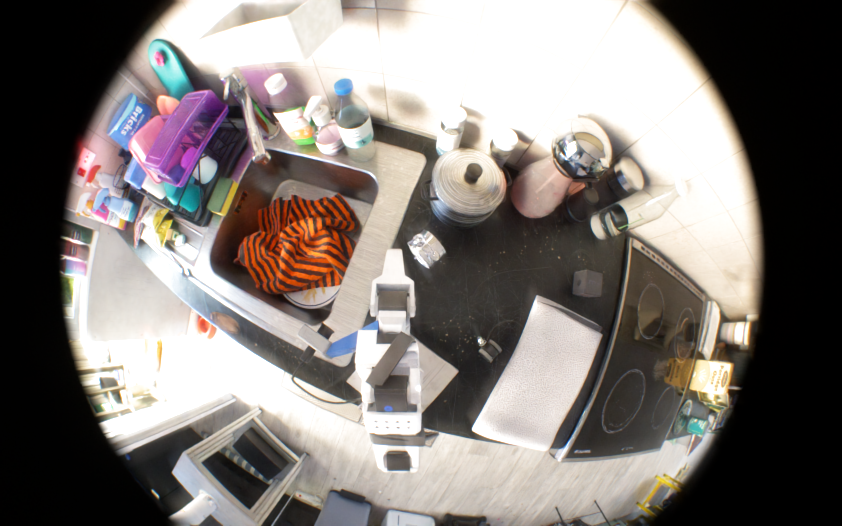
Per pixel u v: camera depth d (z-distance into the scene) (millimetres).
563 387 448
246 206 597
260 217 668
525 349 465
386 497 1193
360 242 511
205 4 165
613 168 327
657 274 492
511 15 194
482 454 1253
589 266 509
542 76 276
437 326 490
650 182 334
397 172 534
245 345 478
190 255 511
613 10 105
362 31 291
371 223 516
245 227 622
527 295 499
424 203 526
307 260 587
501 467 1232
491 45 260
